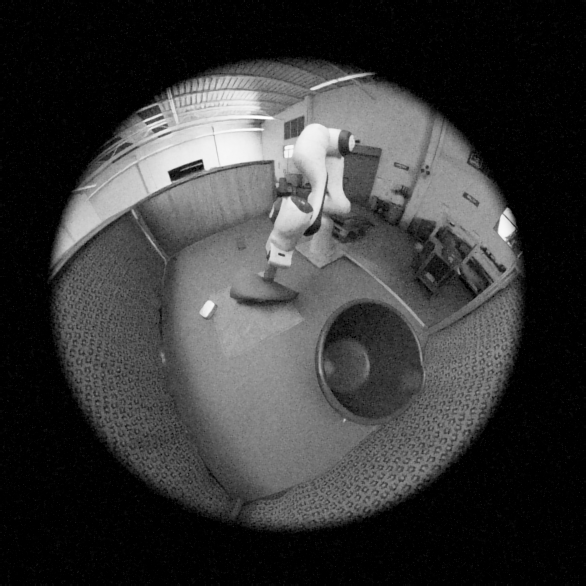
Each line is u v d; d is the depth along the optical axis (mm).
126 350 232
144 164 2827
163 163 3838
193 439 234
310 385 404
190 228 894
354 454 201
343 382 398
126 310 306
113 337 196
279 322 559
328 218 639
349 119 1946
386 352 360
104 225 172
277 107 2800
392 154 2037
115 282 271
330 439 271
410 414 207
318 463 211
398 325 315
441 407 122
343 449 237
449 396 123
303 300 626
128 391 155
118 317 251
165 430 175
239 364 450
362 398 292
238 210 1057
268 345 500
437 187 1543
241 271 520
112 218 220
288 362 459
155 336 446
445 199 1530
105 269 214
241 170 776
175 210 697
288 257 358
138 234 500
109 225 223
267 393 388
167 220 704
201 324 546
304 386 403
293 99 2026
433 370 265
